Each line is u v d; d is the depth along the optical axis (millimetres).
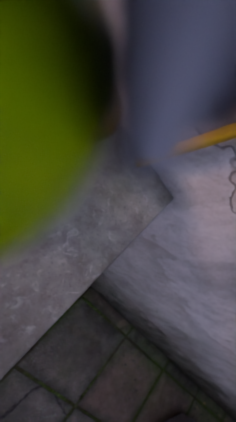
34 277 304
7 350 277
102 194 379
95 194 371
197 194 444
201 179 416
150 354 1491
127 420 1341
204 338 955
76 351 1219
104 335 1322
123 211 399
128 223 402
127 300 1139
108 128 294
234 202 413
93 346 1276
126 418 1339
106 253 370
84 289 342
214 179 402
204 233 511
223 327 790
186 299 788
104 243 370
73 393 1185
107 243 373
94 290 1321
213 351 1008
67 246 335
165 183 468
